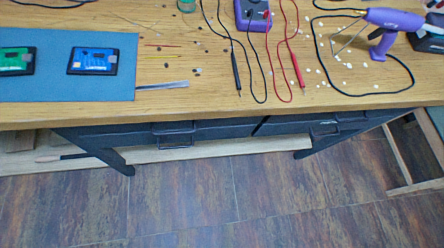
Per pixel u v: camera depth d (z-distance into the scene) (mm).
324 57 528
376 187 1387
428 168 1502
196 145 1085
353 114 638
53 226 1053
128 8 497
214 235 1141
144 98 414
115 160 844
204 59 472
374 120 724
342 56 539
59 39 434
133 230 1096
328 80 498
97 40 446
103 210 1111
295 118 607
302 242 1192
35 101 378
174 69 450
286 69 495
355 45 562
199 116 440
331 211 1283
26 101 376
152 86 422
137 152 1029
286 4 586
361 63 539
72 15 466
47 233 1038
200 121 539
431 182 1124
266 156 1360
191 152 1067
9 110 368
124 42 454
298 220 1235
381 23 448
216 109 428
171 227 1126
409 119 1606
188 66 458
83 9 476
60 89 393
